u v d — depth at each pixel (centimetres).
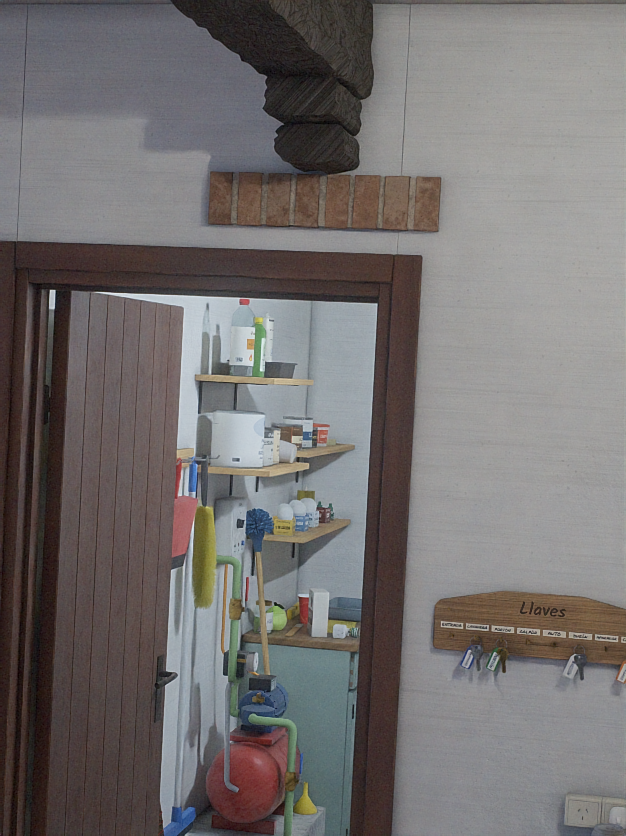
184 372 507.9
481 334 324.1
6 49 345.4
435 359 326.3
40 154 344.2
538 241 321.2
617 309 318.1
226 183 333.1
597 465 319.6
